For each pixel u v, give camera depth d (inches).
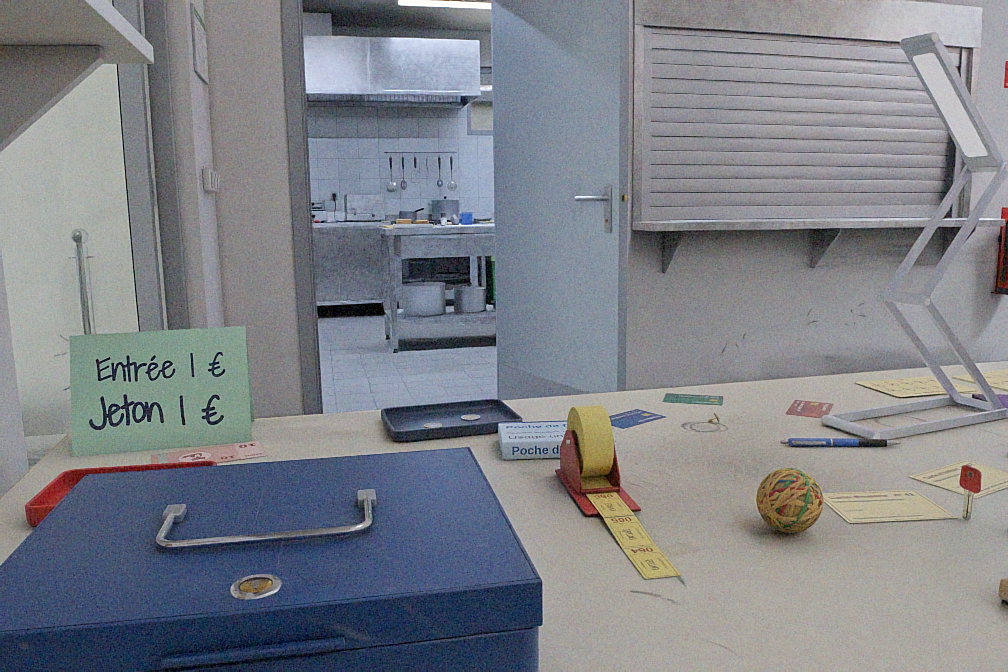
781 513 25.58
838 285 164.44
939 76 36.00
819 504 25.82
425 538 18.18
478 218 307.83
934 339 173.10
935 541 25.39
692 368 159.21
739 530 26.73
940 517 27.22
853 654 19.09
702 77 150.54
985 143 37.11
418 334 248.19
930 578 22.86
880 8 155.44
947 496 29.27
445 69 268.33
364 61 261.41
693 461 34.05
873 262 165.66
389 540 18.09
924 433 37.40
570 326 126.63
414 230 211.06
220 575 16.37
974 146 37.78
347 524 19.04
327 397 167.07
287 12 129.06
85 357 36.50
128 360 36.98
